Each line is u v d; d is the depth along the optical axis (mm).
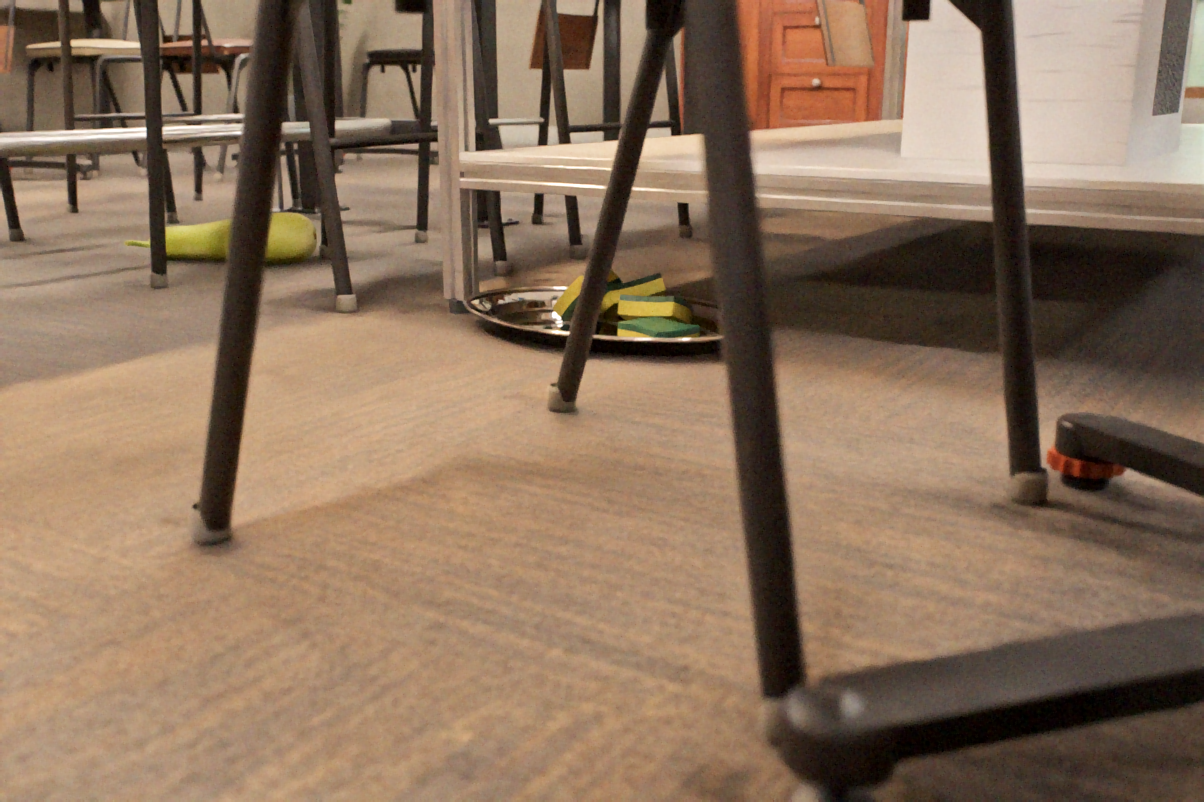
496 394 1260
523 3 6133
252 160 729
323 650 692
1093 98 1350
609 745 592
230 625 724
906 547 844
